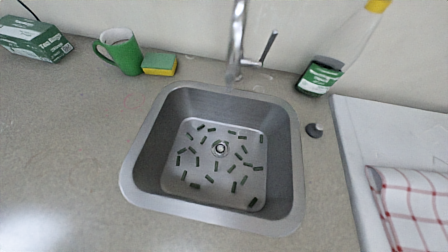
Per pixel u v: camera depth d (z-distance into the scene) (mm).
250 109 446
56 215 260
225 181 445
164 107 393
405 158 359
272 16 353
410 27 322
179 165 454
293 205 285
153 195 280
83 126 344
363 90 480
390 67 402
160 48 490
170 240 252
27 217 256
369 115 417
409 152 368
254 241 257
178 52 490
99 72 427
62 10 441
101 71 430
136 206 273
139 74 428
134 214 267
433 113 433
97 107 370
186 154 478
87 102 376
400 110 432
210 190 431
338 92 506
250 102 420
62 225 254
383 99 495
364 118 411
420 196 304
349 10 317
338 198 298
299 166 322
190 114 529
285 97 419
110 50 352
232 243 254
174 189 427
